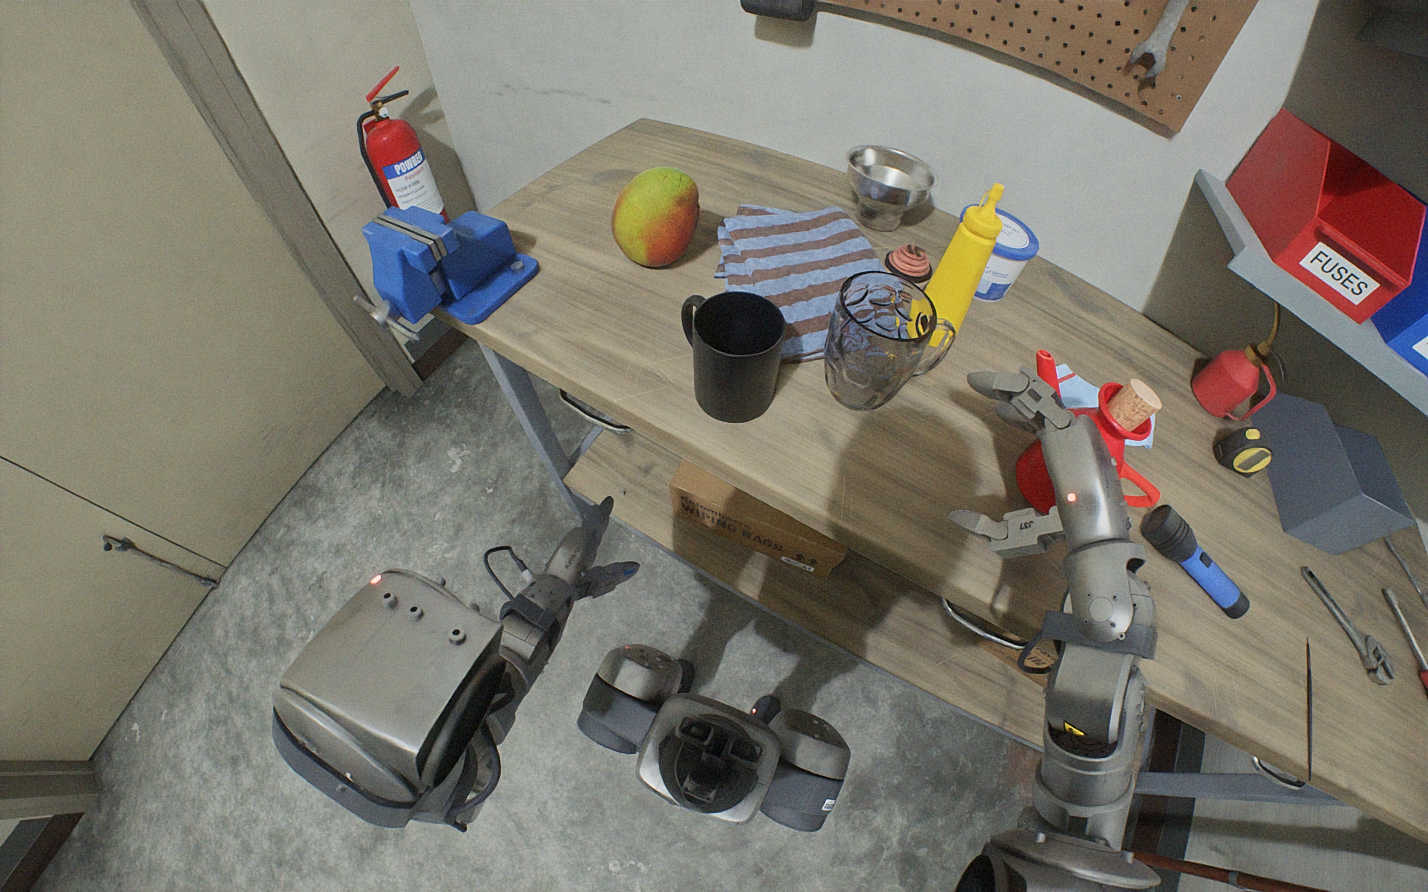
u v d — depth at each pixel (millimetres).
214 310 876
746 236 578
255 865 726
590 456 1169
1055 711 213
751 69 688
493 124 1081
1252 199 343
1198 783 593
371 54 843
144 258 661
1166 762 894
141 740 818
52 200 447
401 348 1435
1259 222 327
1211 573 355
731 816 378
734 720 428
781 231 592
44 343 518
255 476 1171
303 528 1263
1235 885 461
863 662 988
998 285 558
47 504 592
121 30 421
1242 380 449
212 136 682
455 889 800
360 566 1217
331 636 132
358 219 1074
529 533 1310
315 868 761
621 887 847
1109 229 566
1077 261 635
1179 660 338
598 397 490
